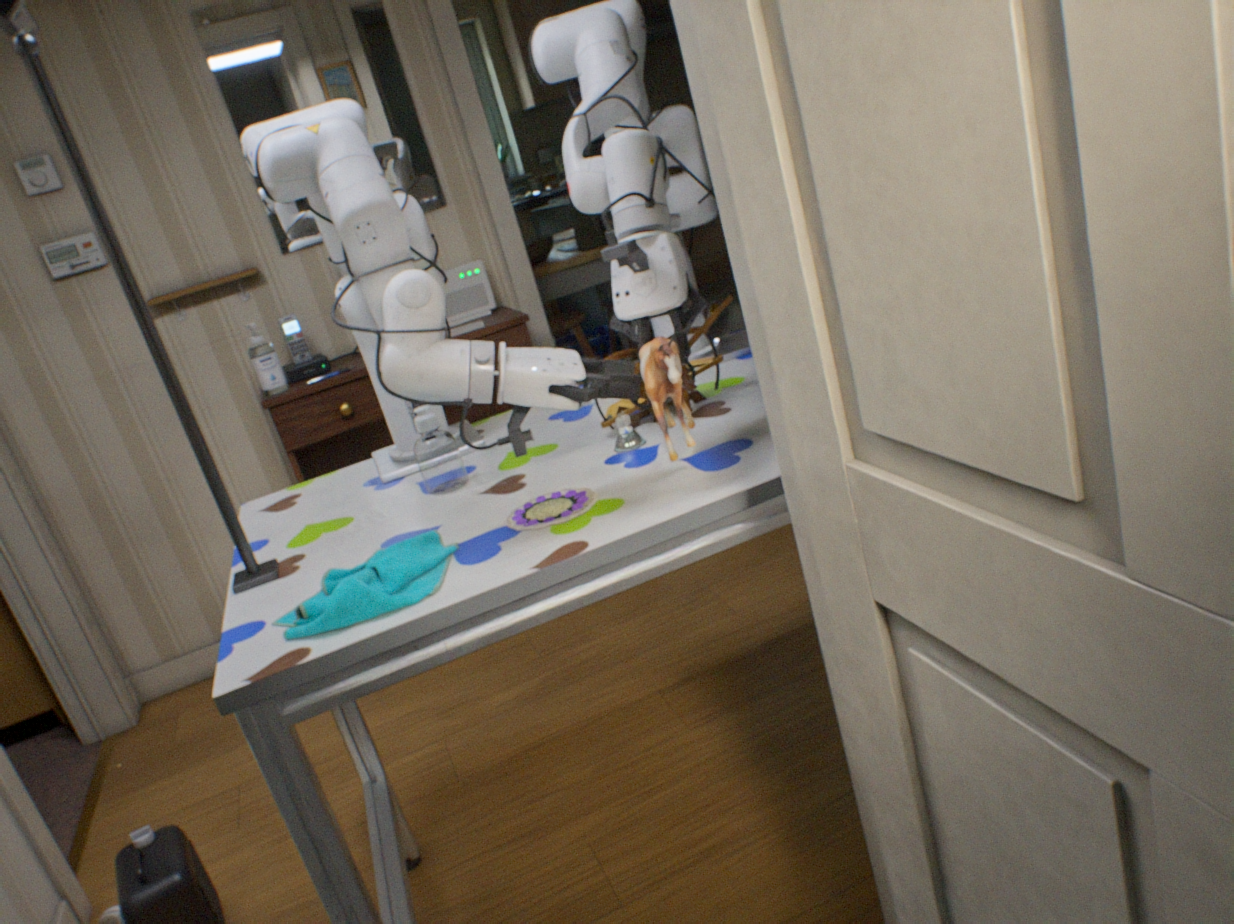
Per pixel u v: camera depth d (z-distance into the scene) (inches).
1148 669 22.22
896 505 30.18
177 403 49.91
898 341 27.14
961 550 27.68
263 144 49.49
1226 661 19.96
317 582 50.69
